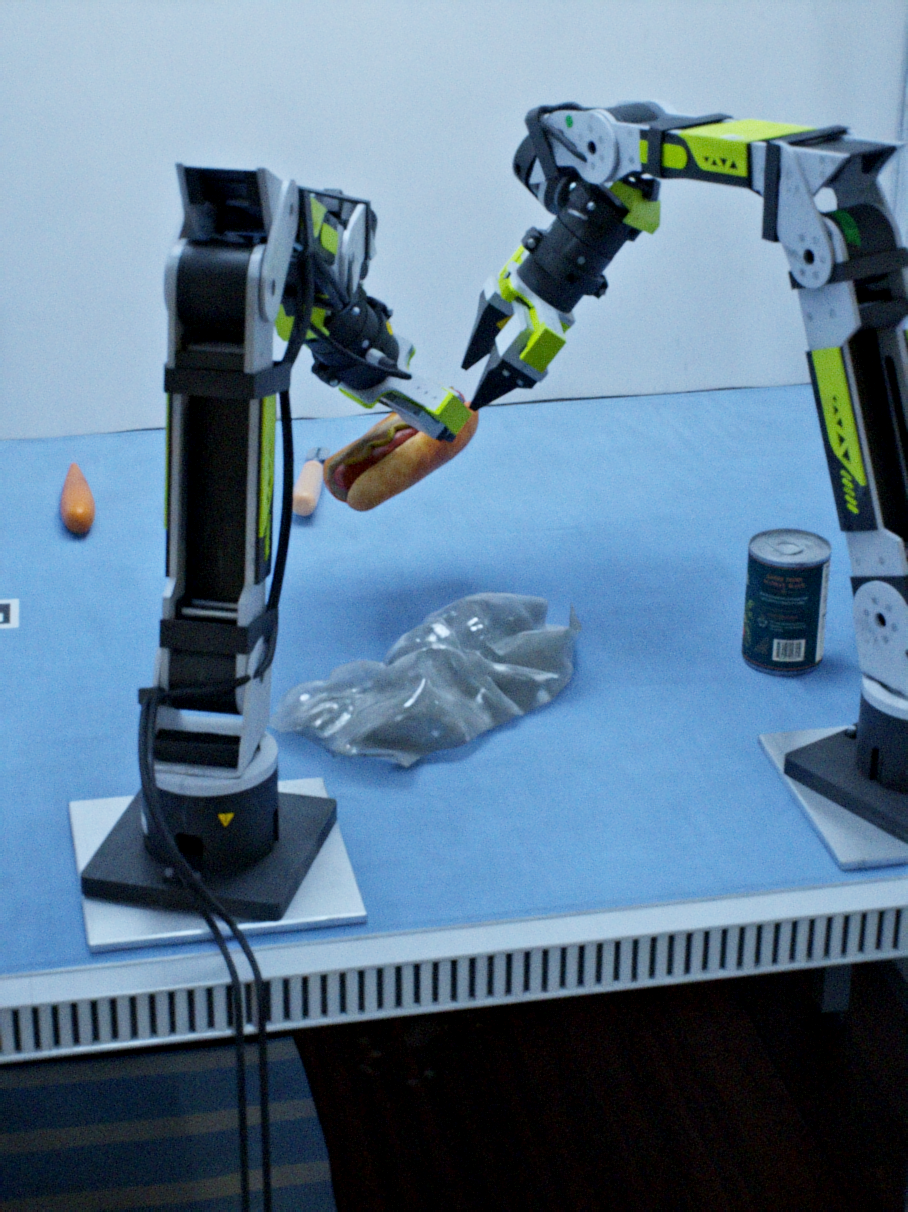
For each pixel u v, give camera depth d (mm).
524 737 1907
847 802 1794
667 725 1927
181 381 1620
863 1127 2745
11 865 1735
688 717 1939
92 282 2385
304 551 2208
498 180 2431
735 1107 2775
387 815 1801
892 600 1756
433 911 1688
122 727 1915
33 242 2355
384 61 2359
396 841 1769
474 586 2147
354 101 2364
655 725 1927
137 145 2341
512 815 1803
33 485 2334
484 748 1891
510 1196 2634
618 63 2406
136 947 1643
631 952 1678
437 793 1830
